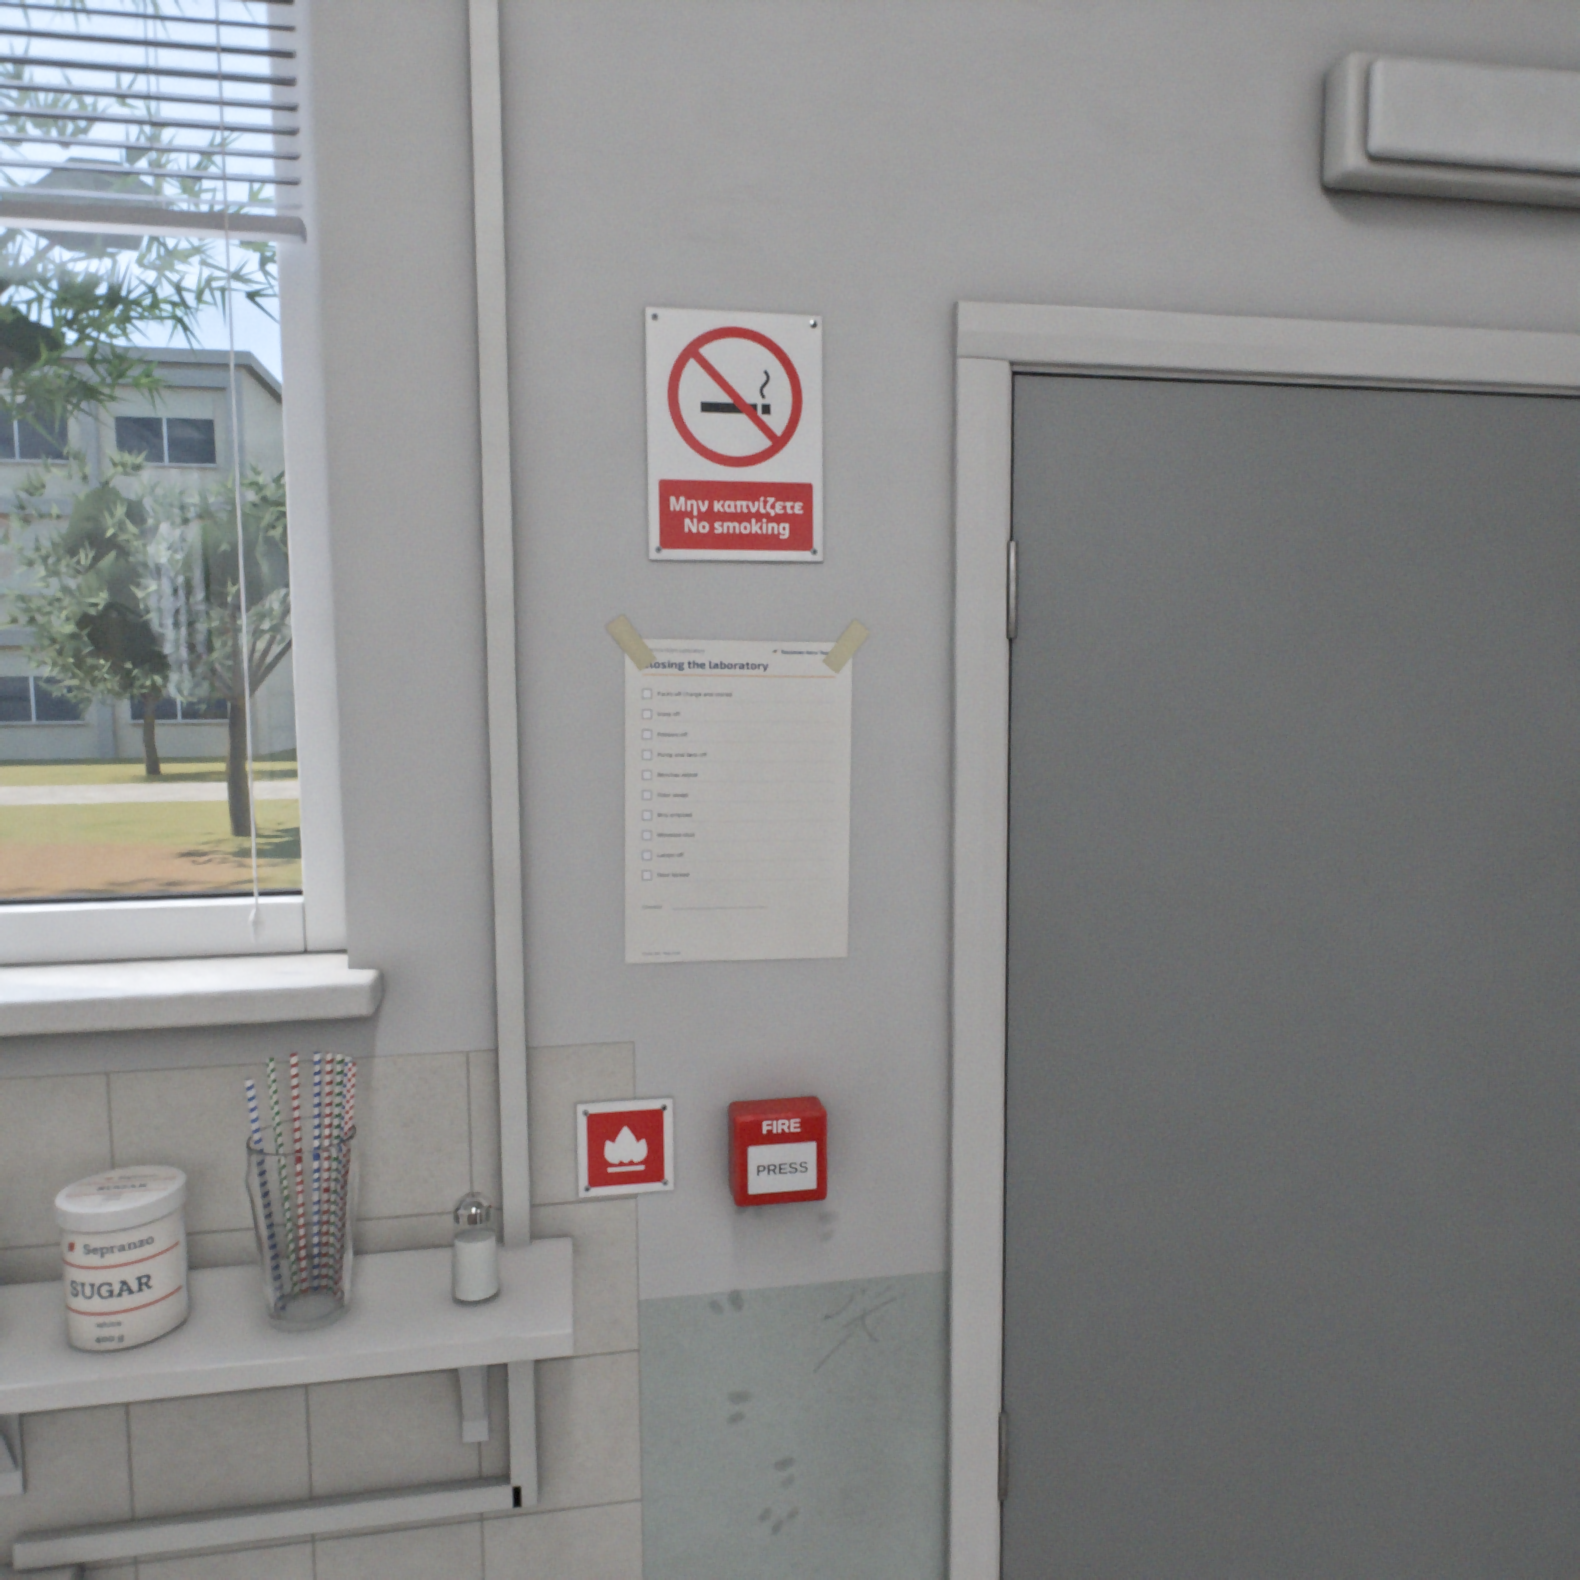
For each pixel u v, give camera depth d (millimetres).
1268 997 1238
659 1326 1149
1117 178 1133
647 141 1054
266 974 1051
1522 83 1131
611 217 1054
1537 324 1225
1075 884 1189
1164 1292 1246
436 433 1044
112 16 997
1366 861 1245
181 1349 933
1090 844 1188
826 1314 1179
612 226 1055
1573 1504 1363
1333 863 1238
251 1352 929
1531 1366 1337
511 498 1046
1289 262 1171
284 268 1079
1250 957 1231
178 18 1011
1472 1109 1294
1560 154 1144
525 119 1035
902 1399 1201
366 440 1034
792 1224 1165
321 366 1092
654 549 1082
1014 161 1114
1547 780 1276
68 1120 1038
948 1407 1207
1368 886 1248
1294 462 1192
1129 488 1164
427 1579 1130
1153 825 1199
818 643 1119
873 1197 1177
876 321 1104
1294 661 1211
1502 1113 1301
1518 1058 1299
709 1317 1158
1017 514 1146
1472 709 1252
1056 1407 1235
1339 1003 1254
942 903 1164
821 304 1094
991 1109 1179
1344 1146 1270
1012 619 1144
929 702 1144
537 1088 1109
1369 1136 1274
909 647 1136
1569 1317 1340
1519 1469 1346
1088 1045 1207
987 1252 1191
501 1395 1128
